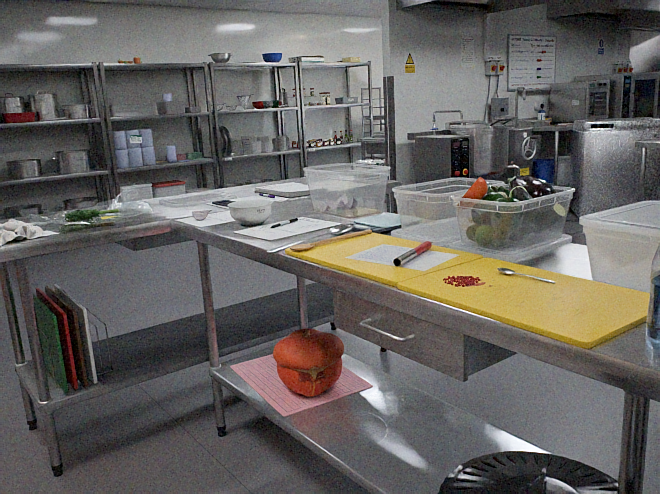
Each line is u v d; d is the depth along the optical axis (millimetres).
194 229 2092
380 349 3182
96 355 2555
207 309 2306
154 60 6998
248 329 2760
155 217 2316
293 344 2053
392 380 2191
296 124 8317
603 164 5868
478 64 6390
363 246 1638
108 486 2153
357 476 1657
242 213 2017
